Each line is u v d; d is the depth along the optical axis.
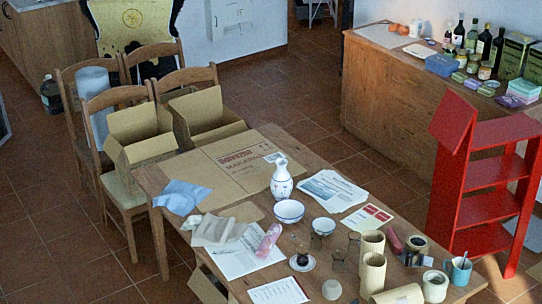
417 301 2.427
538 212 4.147
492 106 3.641
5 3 5.461
